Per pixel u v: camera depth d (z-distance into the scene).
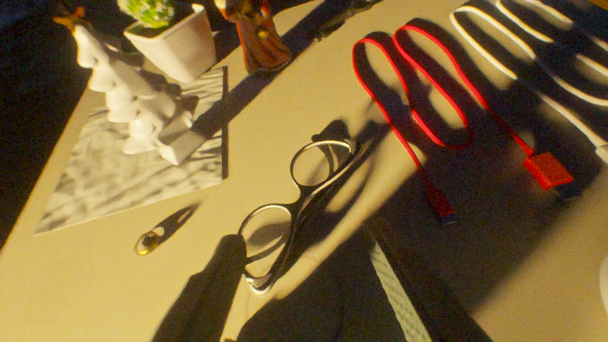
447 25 0.306
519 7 0.297
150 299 0.195
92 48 0.188
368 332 0.156
